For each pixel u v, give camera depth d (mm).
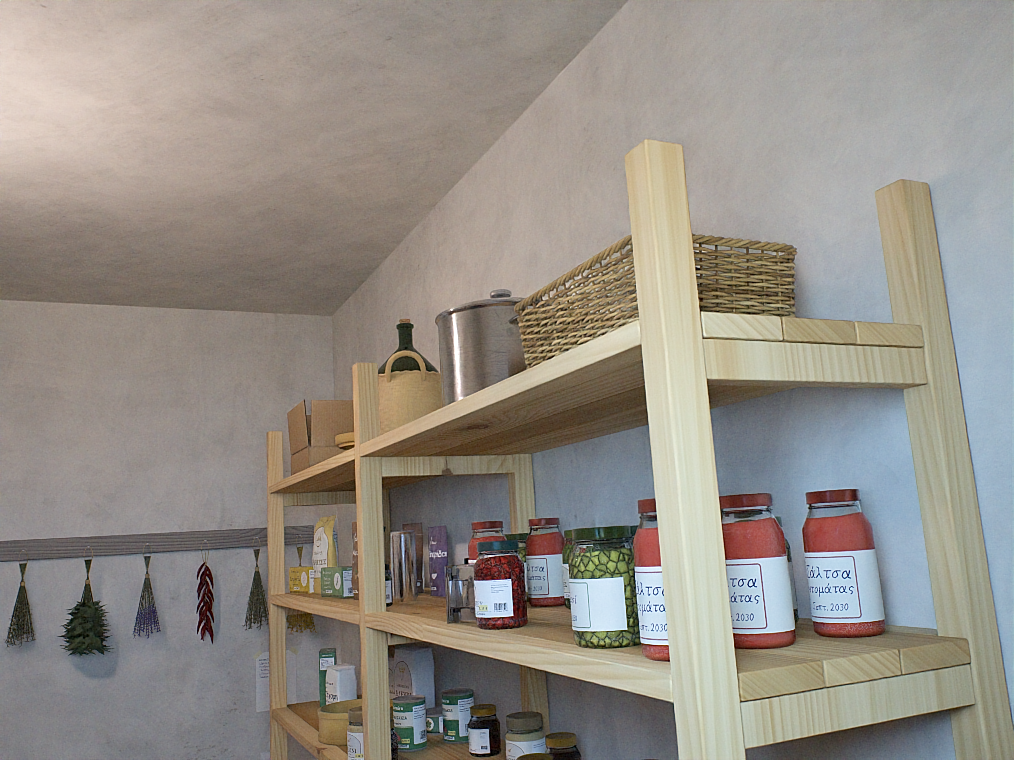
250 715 3251
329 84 1833
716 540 791
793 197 1210
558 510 1817
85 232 2573
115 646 3112
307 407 3555
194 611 3239
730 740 758
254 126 1994
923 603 1006
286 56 1719
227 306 3435
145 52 1676
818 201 1168
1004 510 918
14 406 3123
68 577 3092
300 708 2582
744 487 1291
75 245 2673
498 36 1696
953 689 880
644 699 1517
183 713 3161
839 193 1134
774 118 1248
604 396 1163
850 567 959
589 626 993
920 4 1026
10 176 2173
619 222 1621
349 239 2768
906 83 1042
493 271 2147
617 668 872
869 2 1095
